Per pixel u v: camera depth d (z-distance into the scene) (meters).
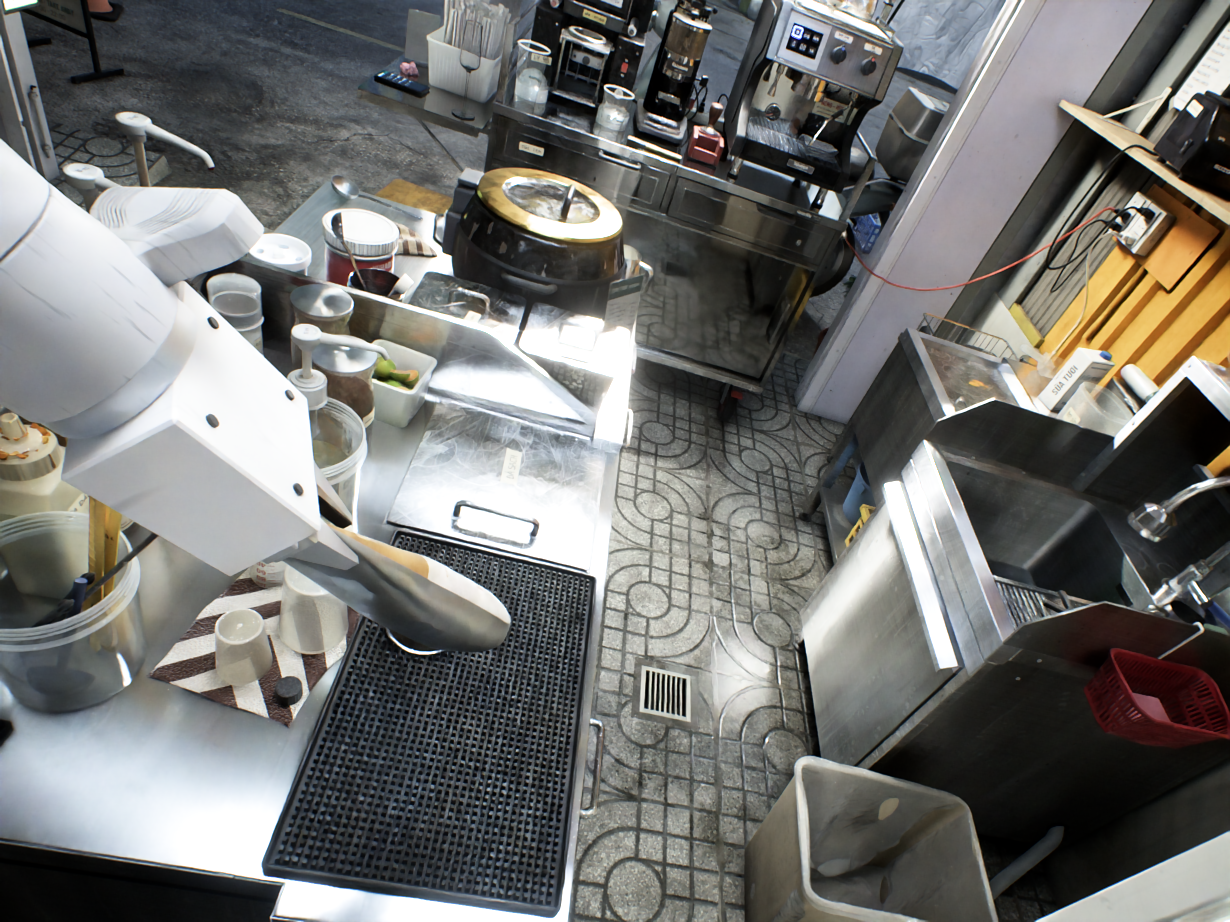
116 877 0.634
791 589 2.318
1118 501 1.741
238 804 0.661
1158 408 1.545
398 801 0.700
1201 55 2.062
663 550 2.268
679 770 1.750
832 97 2.228
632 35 2.169
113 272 0.257
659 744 1.784
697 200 2.249
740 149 2.165
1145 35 2.143
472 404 1.167
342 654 0.794
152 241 0.276
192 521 0.307
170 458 0.280
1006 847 1.873
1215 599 1.560
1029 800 1.628
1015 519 1.761
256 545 0.332
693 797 1.711
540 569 0.963
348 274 1.191
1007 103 2.280
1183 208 1.948
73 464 0.272
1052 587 1.778
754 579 2.300
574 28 2.105
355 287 1.136
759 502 2.586
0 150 0.230
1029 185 2.445
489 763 0.756
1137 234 2.035
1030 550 1.831
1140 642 1.219
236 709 0.720
